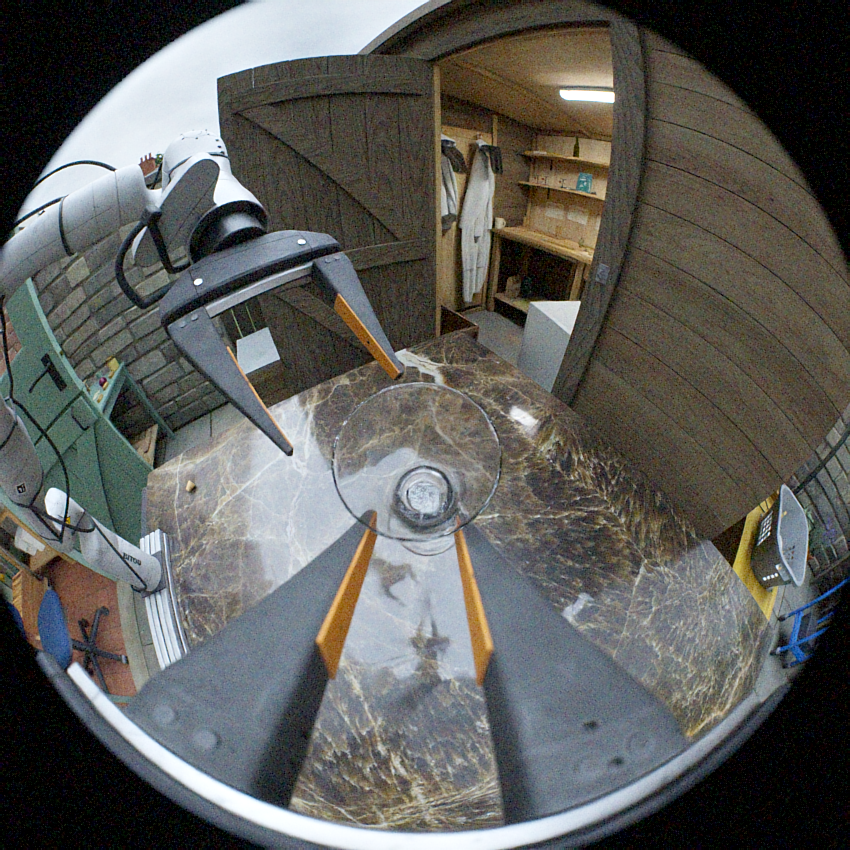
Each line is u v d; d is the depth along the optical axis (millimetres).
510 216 2112
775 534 370
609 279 545
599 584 443
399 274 1116
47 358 295
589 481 612
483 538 91
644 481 595
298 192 697
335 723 281
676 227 335
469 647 392
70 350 762
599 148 1188
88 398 508
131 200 102
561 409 781
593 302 619
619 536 507
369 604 451
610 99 503
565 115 975
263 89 330
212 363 127
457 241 2010
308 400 830
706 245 294
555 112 946
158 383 1408
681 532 480
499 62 529
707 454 472
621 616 386
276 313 980
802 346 161
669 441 578
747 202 145
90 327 830
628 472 619
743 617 256
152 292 1060
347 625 61
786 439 243
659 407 579
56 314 559
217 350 130
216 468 656
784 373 224
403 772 212
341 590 62
